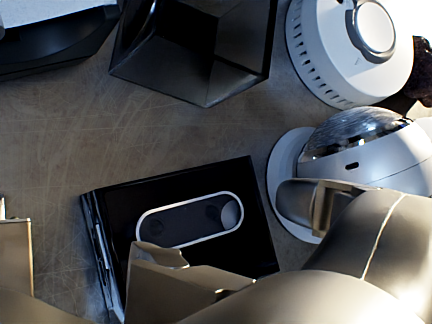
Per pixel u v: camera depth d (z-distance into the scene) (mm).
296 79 448
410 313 104
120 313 310
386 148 341
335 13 428
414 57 492
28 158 321
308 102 450
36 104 330
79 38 302
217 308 88
